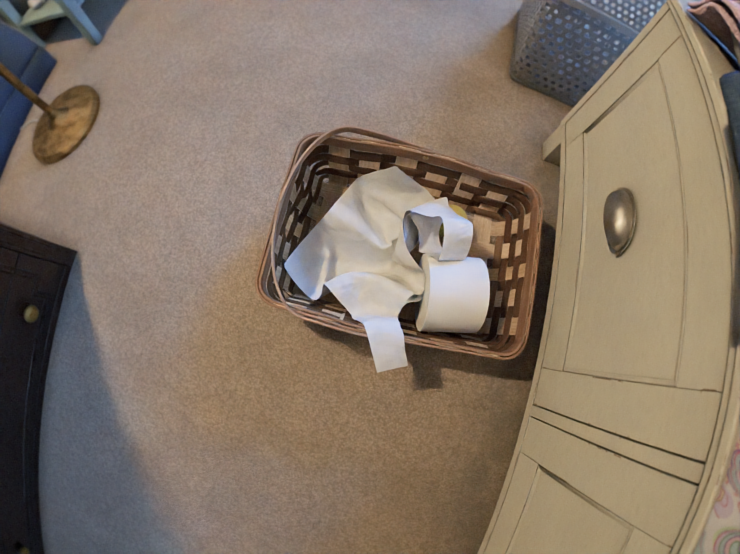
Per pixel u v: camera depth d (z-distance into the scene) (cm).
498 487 57.3
